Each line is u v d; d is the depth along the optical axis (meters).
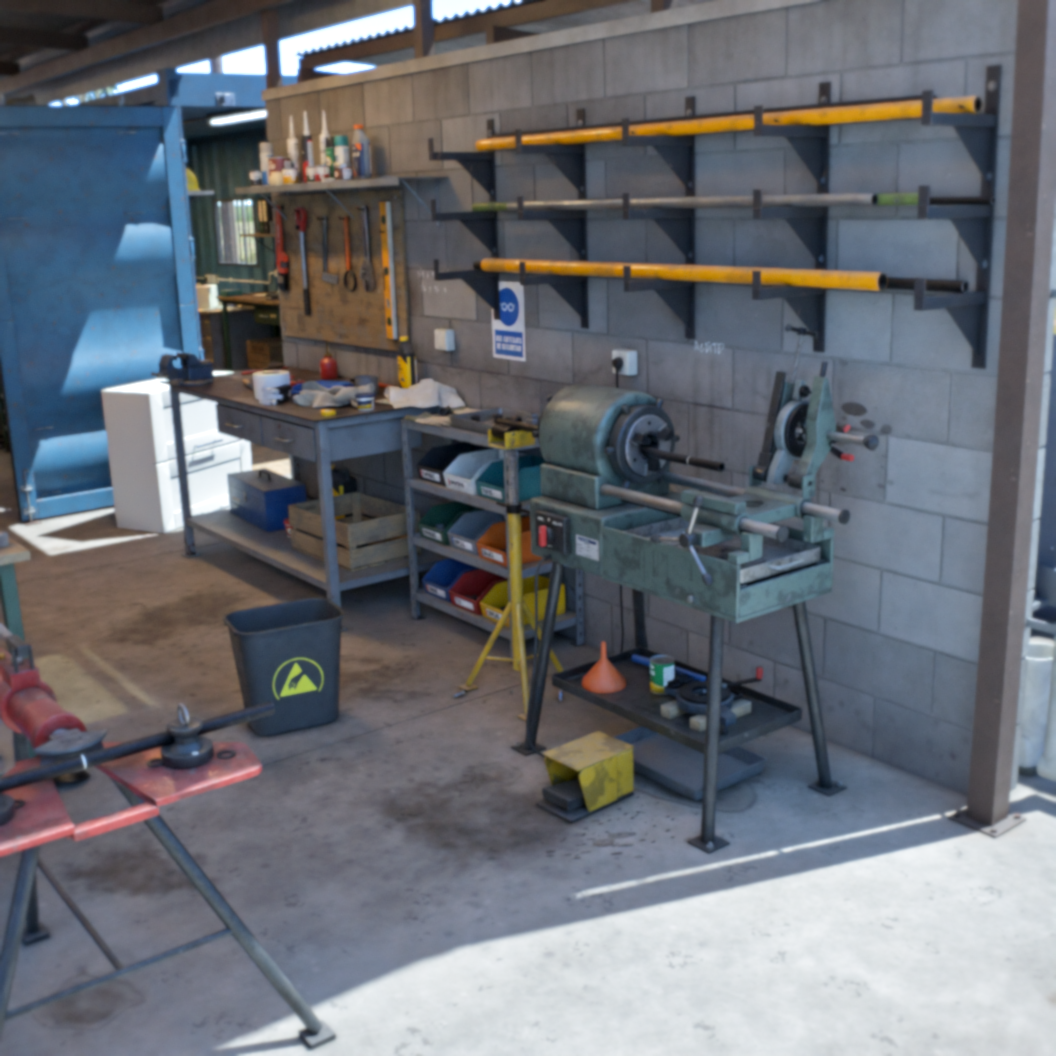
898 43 3.245
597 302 4.396
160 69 7.096
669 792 3.599
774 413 3.398
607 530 3.496
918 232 3.307
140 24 7.495
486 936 2.919
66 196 6.754
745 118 3.560
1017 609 3.180
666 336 4.150
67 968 2.829
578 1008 2.645
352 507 5.688
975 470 3.301
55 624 5.230
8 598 3.305
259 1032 2.594
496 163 4.714
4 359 6.714
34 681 2.537
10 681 2.511
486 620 4.756
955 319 3.128
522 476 4.551
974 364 3.238
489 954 2.848
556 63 4.339
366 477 5.968
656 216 3.851
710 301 3.963
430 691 4.399
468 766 3.807
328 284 5.879
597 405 3.579
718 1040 2.526
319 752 3.934
